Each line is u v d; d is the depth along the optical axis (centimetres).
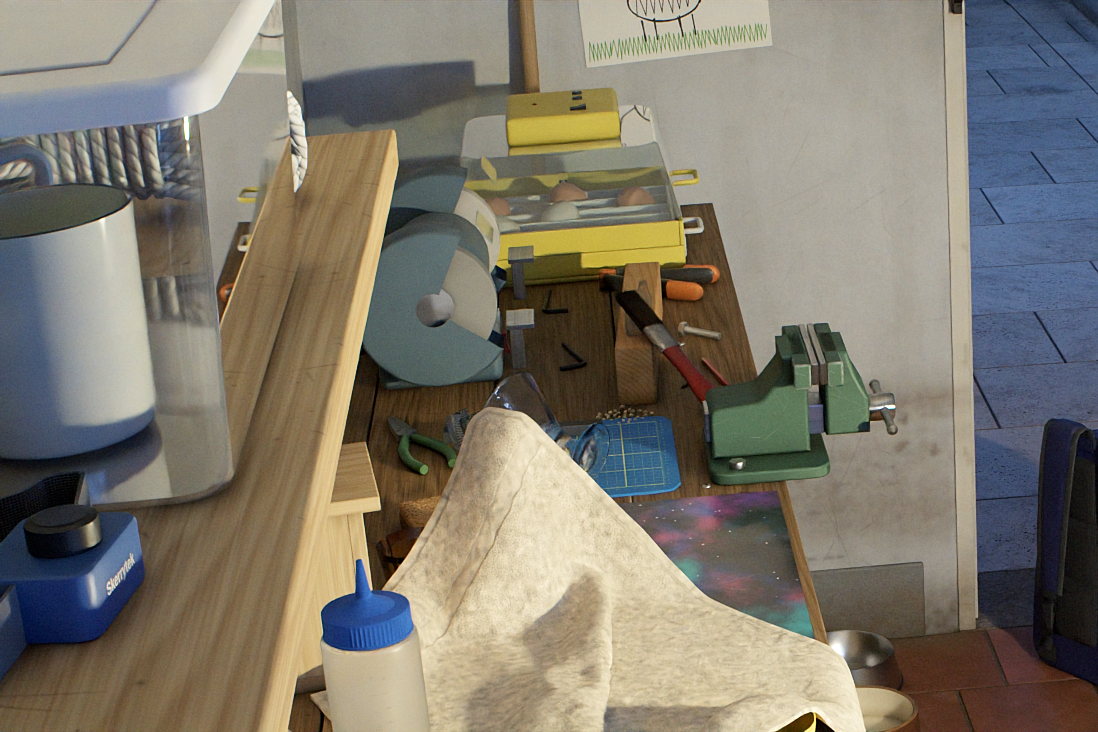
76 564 81.3
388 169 139.7
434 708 221.3
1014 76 850.9
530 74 385.0
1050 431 406.9
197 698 77.4
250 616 82.9
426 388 301.2
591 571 239.9
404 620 187.2
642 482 269.3
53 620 81.0
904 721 411.0
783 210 406.7
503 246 335.1
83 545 82.1
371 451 282.2
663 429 284.0
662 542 254.6
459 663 229.6
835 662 227.5
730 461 268.9
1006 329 597.7
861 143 403.4
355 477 223.0
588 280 339.0
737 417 269.8
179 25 92.8
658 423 285.8
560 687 219.5
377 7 382.7
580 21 388.2
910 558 437.8
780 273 411.6
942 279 415.8
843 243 410.5
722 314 323.2
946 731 410.1
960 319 419.1
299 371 106.0
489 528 235.3
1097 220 682.5
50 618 81.0
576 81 392.4
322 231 126.4
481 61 388.7
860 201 407.6
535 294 334.5
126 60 87.1
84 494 88.7
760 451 271.9
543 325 321.9
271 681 78.4
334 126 389.7
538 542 236.2
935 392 424.6
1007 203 700.7
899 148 404.6
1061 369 570.3
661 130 398.1
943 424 427.4
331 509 217.9
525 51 384.0
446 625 234.2
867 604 438.7
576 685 220.7
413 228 285.2
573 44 389.6
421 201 309.3
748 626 234.6
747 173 403.0
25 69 86.3
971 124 788.2
